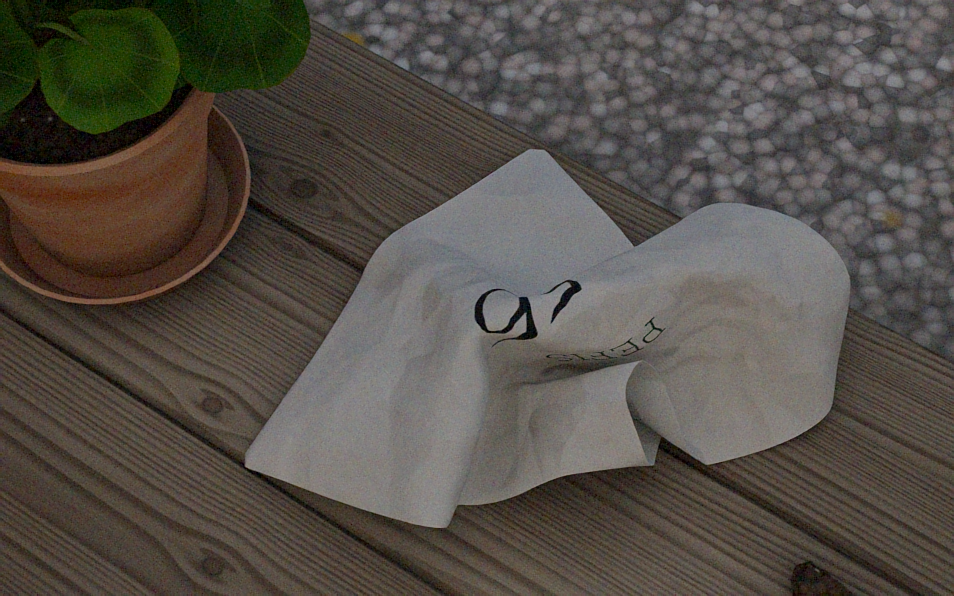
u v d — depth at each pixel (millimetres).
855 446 750
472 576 721
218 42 673
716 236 722
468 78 1882
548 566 723
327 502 739
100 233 744
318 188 822
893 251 1762
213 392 767
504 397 753
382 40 1911
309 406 737
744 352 737
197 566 724
